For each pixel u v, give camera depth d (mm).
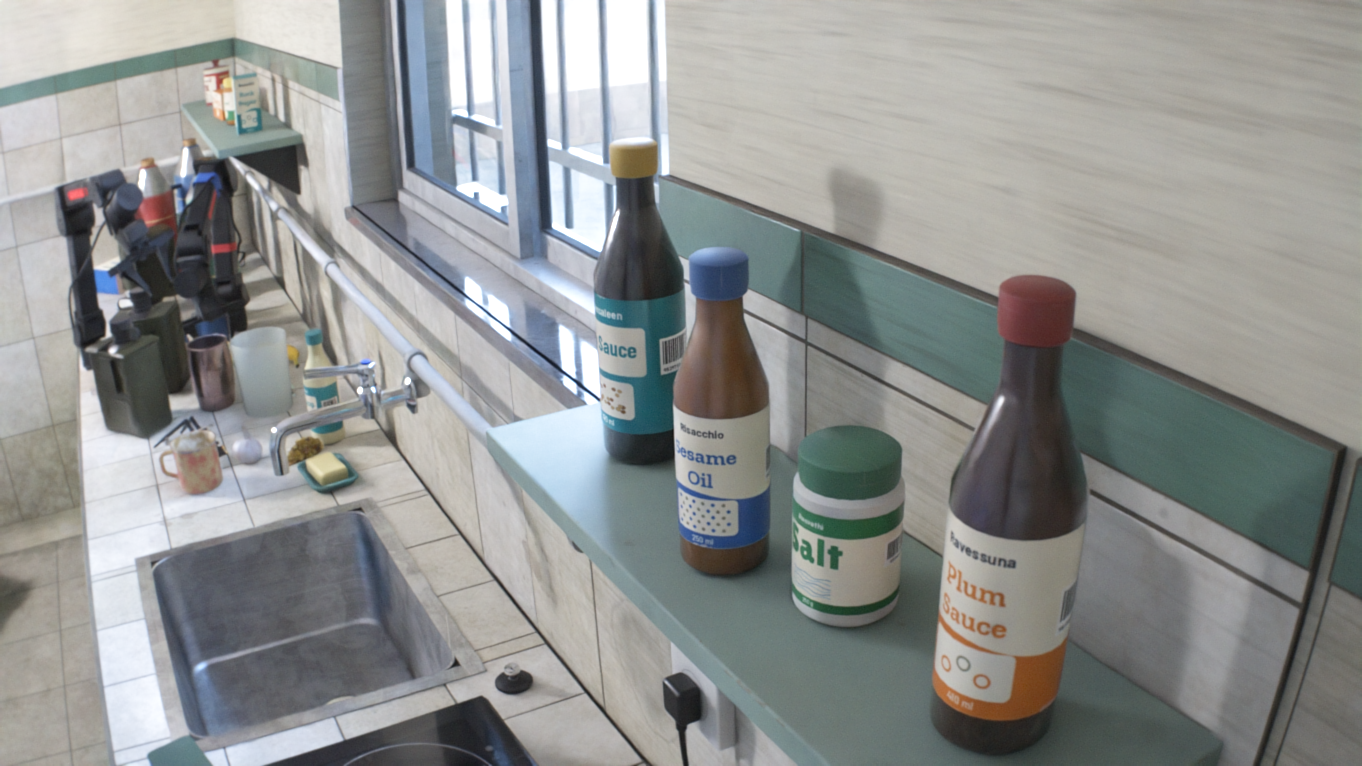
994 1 558
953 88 604
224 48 3094
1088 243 547
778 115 756
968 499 476
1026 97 558
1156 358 525
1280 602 475
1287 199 436
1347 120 399
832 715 556
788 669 593
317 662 1717
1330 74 400
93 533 1684
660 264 760
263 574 1717
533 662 1406
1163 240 504
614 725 1311
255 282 2956
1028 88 555
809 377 783
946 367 650
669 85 874
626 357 777
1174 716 536
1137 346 534
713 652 608
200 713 1571
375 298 1903
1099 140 523
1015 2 546
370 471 1898
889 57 643
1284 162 433
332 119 1958
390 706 1315
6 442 3089
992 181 596
